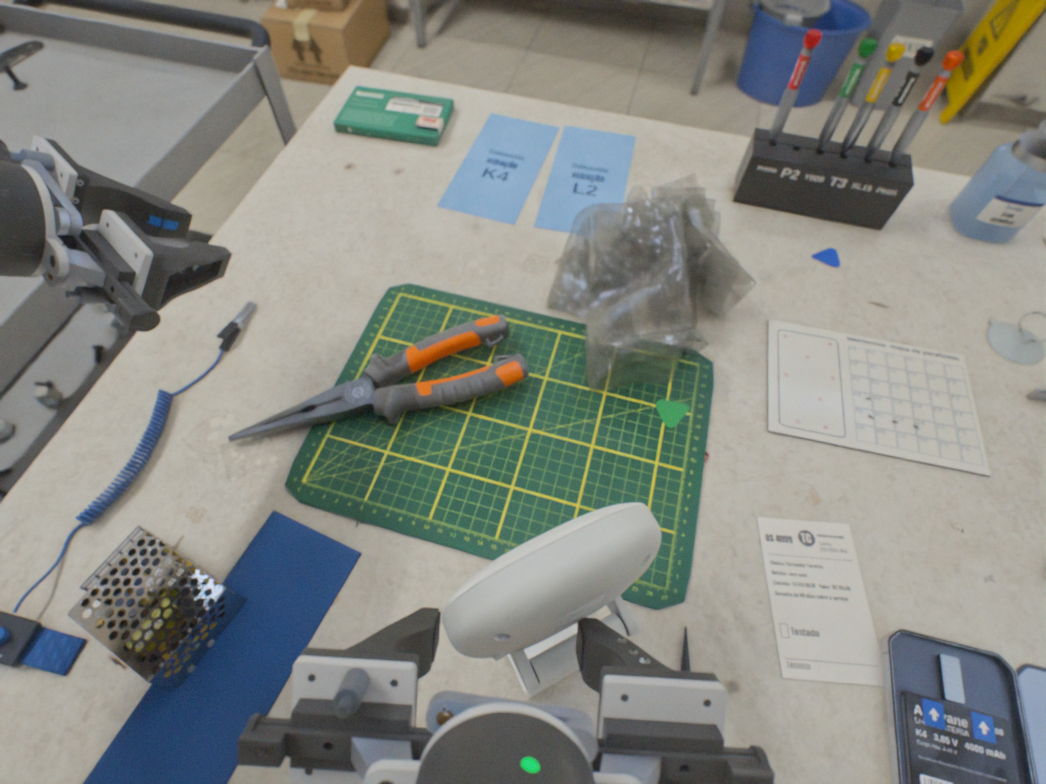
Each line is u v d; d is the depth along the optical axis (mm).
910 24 1788
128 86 669
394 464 426
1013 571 391
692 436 441
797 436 442
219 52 664
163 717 339
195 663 351
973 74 1881
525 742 158
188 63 690
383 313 502
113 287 288
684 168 613
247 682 350
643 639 366
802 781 327
